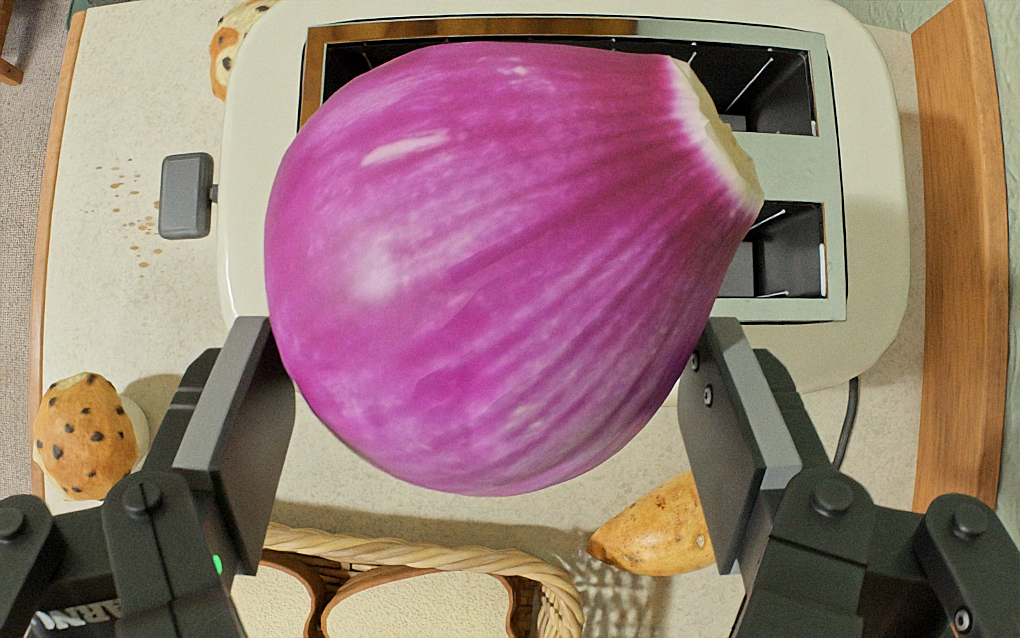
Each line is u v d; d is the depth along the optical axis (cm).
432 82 9.5
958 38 37.5
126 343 43.0
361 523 43.1
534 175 8.9
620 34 24.3
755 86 28.7
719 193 9.3
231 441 9.4
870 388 43.6
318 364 9.6
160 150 43.1
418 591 39.8
